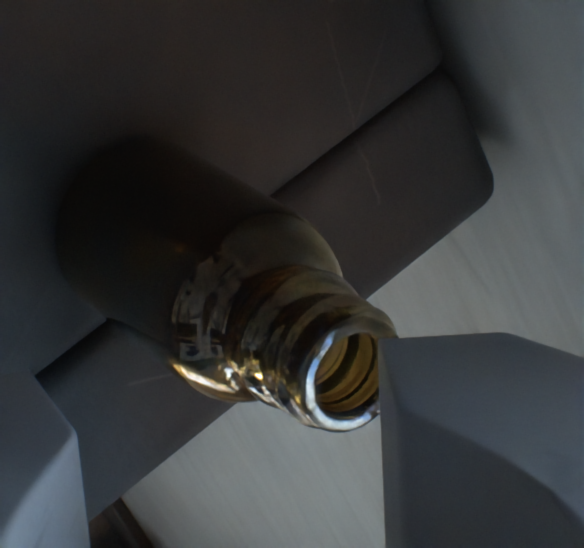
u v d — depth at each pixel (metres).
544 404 0.122
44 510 0.113
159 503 1.075
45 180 0.252
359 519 0.605
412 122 0.285
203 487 0.872
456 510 0.118
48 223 0.255
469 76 0.296
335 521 0.644
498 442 0.113
